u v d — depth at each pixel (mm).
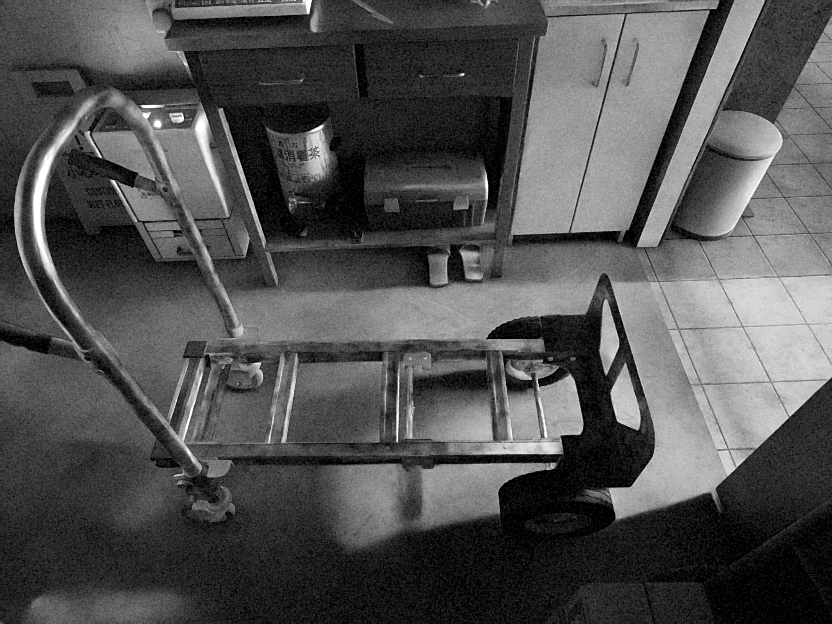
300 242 1744
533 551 1306
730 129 1713
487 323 1743
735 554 1289
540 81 1461
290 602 1251
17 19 1552
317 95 1317
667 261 1892
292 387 1317
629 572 1271
